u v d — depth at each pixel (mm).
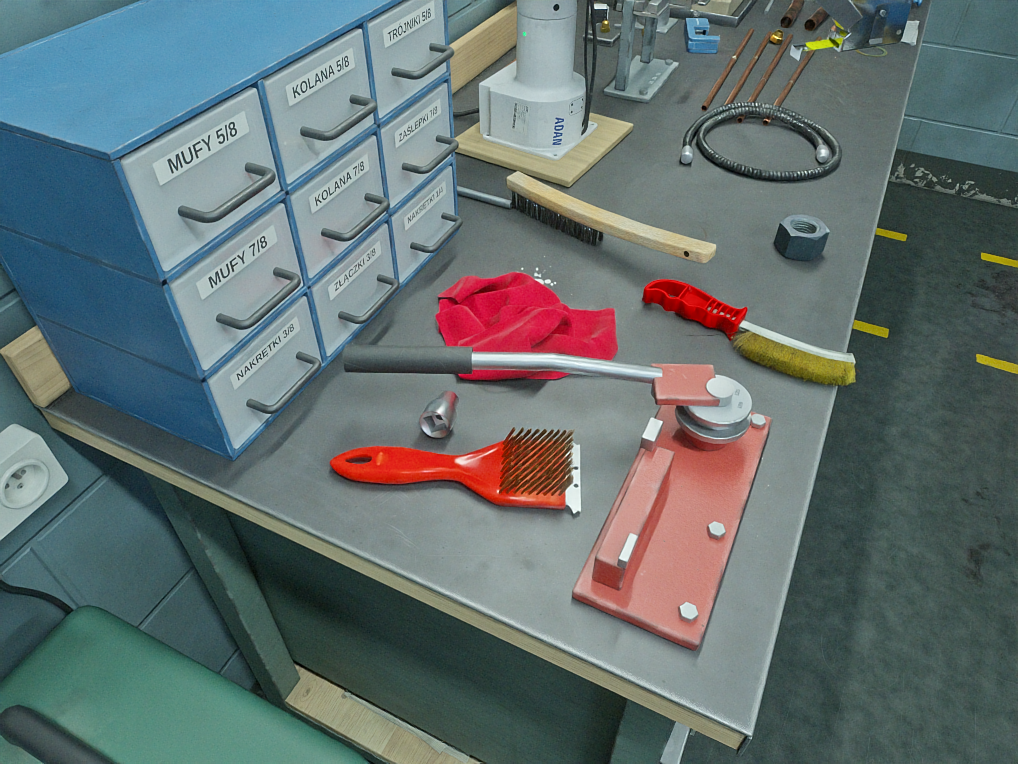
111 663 716
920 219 2619
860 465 1817
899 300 2287
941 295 2305
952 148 2647
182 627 1059
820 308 826
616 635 548
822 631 1505
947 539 1664
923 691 1418
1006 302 2281
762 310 823
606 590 561
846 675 1440
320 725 1196
